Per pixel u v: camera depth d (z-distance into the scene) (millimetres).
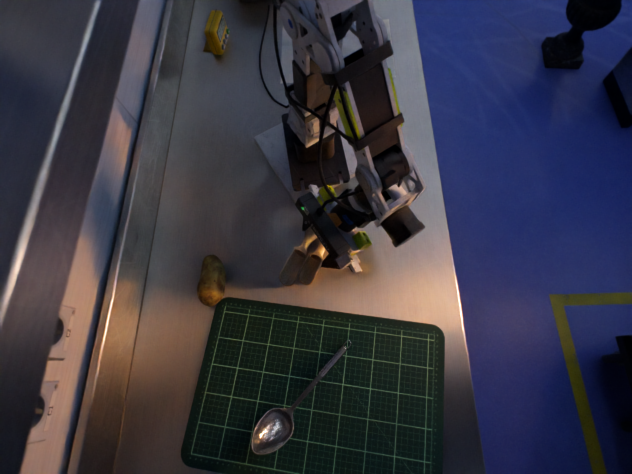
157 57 865
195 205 822
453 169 1832
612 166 1784
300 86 580
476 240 1685
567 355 1478
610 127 1867
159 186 835
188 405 666
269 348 692
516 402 1427
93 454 584
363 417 639
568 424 1387
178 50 962
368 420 636
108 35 195
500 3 2248
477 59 2091
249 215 804
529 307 1558
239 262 764
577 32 1883
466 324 1548
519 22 2179
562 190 1752
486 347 1509
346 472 609
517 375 1462
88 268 636
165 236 797
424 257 743
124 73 766
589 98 1943
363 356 676
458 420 630
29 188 146
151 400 673
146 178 779
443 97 2004
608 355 1404
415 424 629
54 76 169
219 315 722
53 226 153
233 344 699
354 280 734
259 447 600
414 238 760
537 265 1624
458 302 705
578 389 1429
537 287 1588
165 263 774
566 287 1580
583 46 1953
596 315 1529
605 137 1847
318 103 638
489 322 1546
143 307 741
